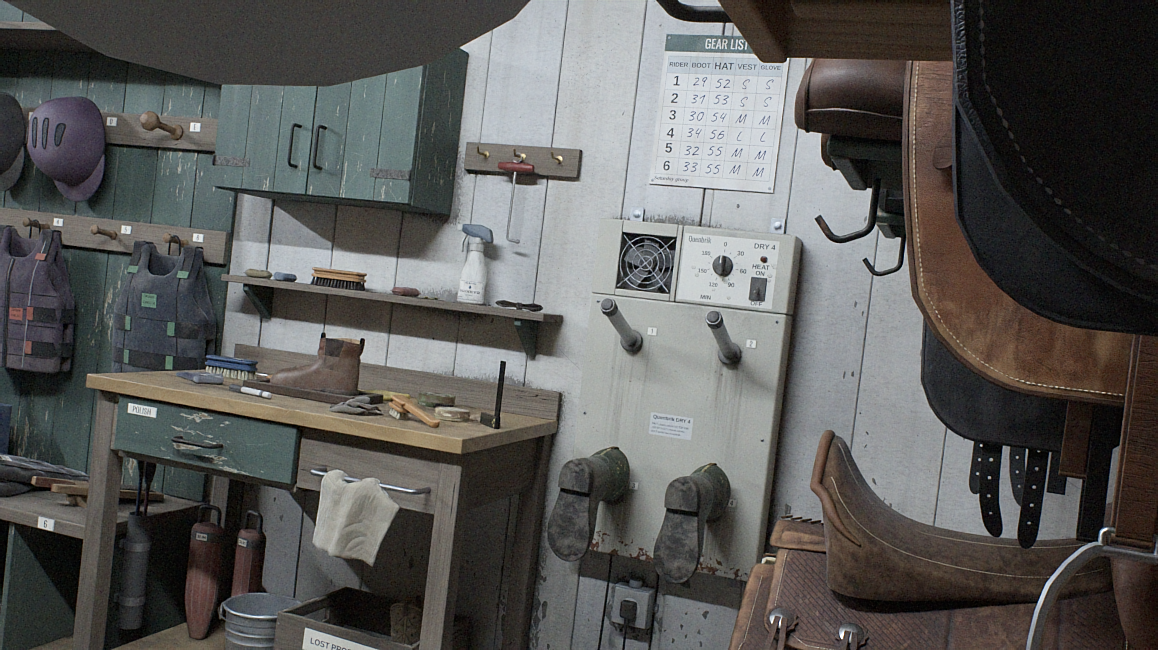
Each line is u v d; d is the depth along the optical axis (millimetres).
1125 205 320
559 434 2646
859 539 1531
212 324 2905
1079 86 327
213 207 2997
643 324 2465
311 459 2290
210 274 2998
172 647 2690
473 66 2742
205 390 2417
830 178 2426
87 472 3141
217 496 2927
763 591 1634
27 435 3224
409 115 2545
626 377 2478
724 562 2392
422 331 2783
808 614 1562
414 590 2780
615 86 2608
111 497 2504
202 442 2366
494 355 2710
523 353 2682
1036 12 333
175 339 2887
